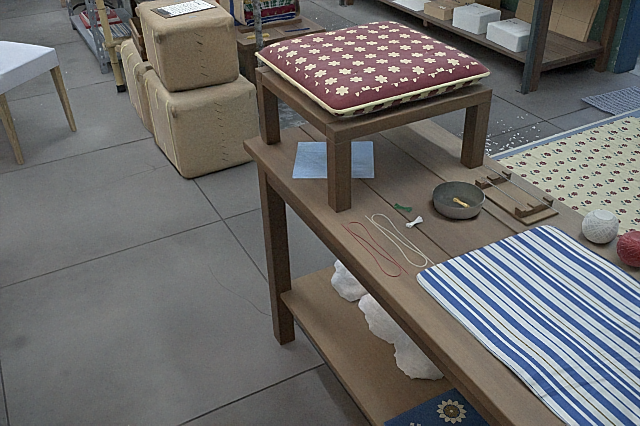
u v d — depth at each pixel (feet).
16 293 7.507
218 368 6.439
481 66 4.558
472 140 4.828
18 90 12.727
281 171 5.030
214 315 7.093
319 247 8.086
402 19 15.861
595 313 3.583
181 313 7.135
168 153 9.858
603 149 7.166
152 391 6.216
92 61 13.995
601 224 4.026
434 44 4.763
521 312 3.607
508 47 12.363
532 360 3.286
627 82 12.178
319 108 4.444
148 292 7.453
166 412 6.000
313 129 5.633
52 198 9.262
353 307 6.083
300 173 4.985
